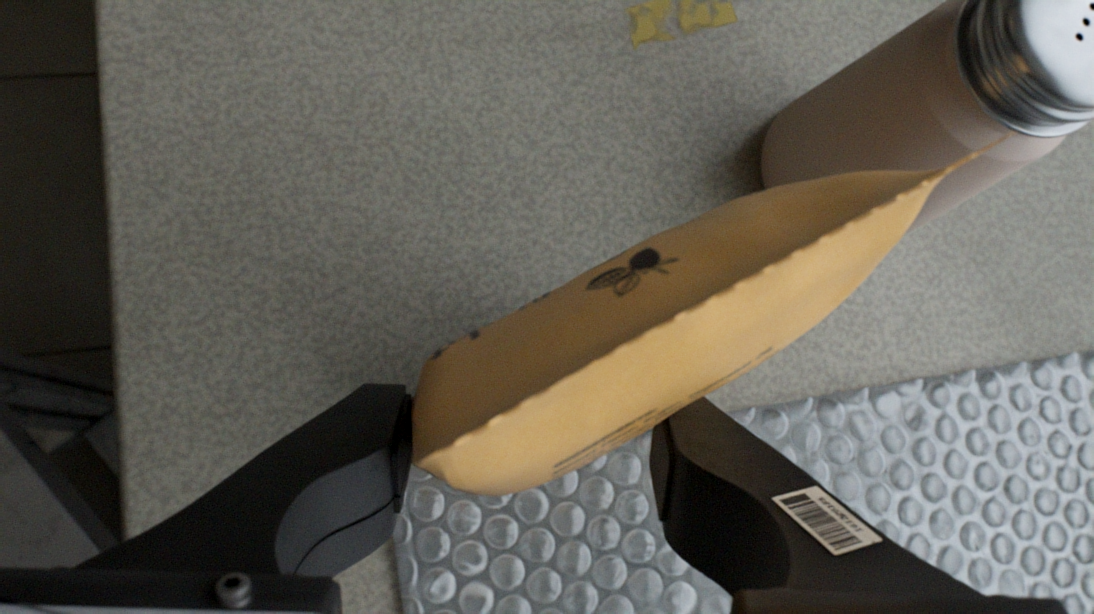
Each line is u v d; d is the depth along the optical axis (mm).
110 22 260
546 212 275
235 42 266
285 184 261
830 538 133
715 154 289
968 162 216
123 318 246
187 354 248
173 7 264
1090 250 310
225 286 253
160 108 258
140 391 244
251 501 136
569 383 96
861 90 234
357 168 266
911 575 127
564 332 105
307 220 261
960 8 214
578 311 108
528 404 93
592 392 103
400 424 162
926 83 211
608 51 289
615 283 111
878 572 127
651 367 106
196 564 122
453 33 279
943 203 240
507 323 115
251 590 106
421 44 277
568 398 101
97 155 1027
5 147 1009
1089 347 303
